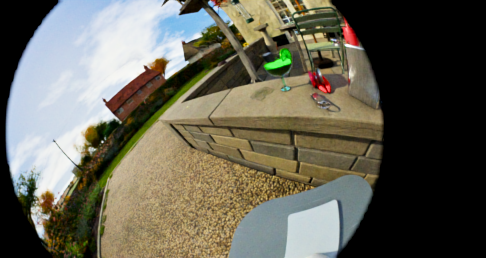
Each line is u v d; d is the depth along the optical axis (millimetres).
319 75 158
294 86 272
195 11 770
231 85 1628
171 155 1476
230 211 539
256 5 1724
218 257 342
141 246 590
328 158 200
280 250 117
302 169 339
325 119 143
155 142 2325
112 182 2442
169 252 476
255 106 347
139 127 6104
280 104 272
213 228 508
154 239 615
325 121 145
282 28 711
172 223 679
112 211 1314
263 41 2441
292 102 242
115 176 2635
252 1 1659
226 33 774
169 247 512
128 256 516
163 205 879
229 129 542
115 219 1096
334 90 137
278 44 2475
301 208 164
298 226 131
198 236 507
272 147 399
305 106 201
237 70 1692
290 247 103
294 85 275
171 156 1457
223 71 1508
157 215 817
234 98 485
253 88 441
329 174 217
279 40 2327
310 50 475
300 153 302
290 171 417
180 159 1276
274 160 457
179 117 802
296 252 80
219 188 711
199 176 910
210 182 797
